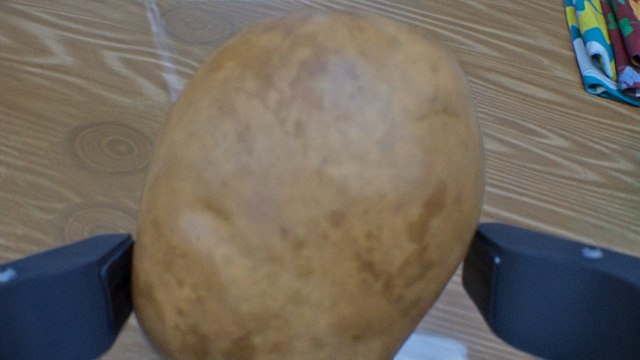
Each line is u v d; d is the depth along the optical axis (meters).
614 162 0.289
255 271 0.078
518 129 0.295
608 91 0.310
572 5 0.361
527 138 0.292
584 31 0.326
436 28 0.337
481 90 0.310
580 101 0.313
